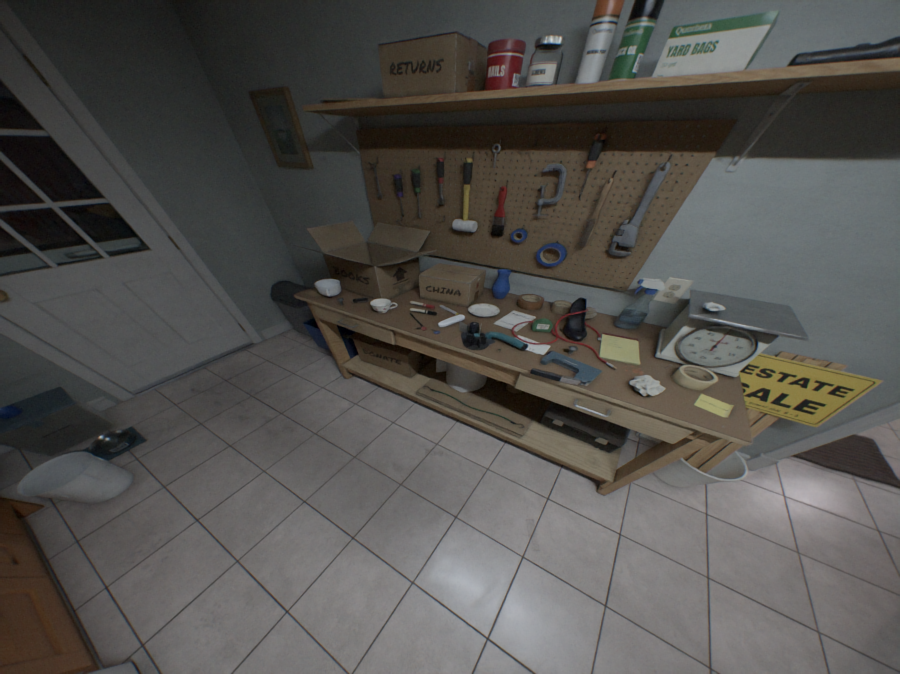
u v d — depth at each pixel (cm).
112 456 147.6
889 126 62.3
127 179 137.2
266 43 116.4
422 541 117.0
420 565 110.2
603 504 129.8
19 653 71.6
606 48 67.0
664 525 122.7
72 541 115.9
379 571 108.5
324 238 134.0
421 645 92.4
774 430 125.3
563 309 122.2
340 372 204.9
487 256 132.8
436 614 98.6
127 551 113.2
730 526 122.6
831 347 94.6
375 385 193.9
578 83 72.3
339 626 96.0
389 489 134.7
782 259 85.6
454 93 78.3
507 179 105.5
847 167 68.6
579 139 87.6
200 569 108.6
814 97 64.3
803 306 90.8
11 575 88.3
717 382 88.7
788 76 51.7
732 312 82.9
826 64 49.1
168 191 151.5
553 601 101.7
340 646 92.1
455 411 152.6
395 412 174.2
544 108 88.2
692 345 90.4
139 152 137.2
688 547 116.0
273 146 150.6
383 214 145.7
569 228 106.8
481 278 130.1
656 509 128.2
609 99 74.3
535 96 71.2
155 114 135.5
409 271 136.4
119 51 119.8
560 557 112.8
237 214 181.2
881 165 66.1
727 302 88.4
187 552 113.1
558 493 133.8
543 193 100.4
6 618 76.6
